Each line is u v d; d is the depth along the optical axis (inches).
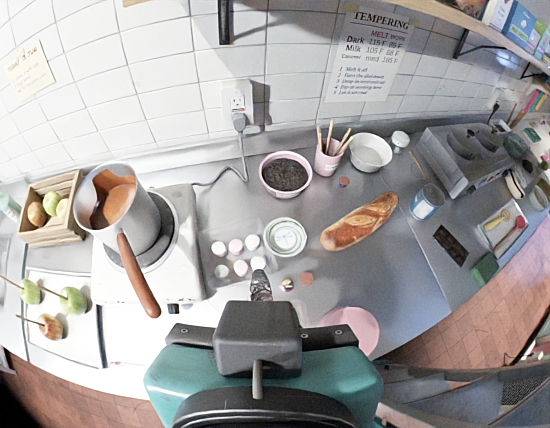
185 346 2.90
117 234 10.58
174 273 14.45
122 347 10.99
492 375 10.08
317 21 17.49
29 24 6.49
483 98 33.75
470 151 23.48
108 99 15.99
